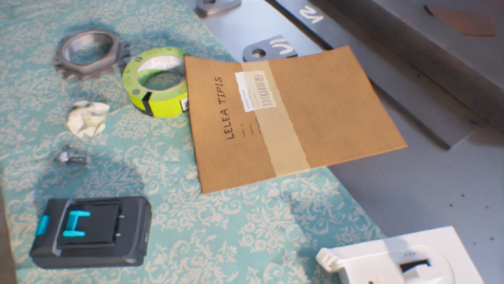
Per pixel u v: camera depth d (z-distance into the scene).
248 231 0.369
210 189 0.395
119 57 0.531
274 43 0.552
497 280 0.341
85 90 0.496
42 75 0.515
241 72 0.501
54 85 0.502
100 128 0.444
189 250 0.356
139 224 0.346
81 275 0.339
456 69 0.469
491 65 0.451
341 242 0.362
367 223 0.376
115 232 0.329
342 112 0.471
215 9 0.614
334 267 0.331
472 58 0.460
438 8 0.628
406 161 0.427
